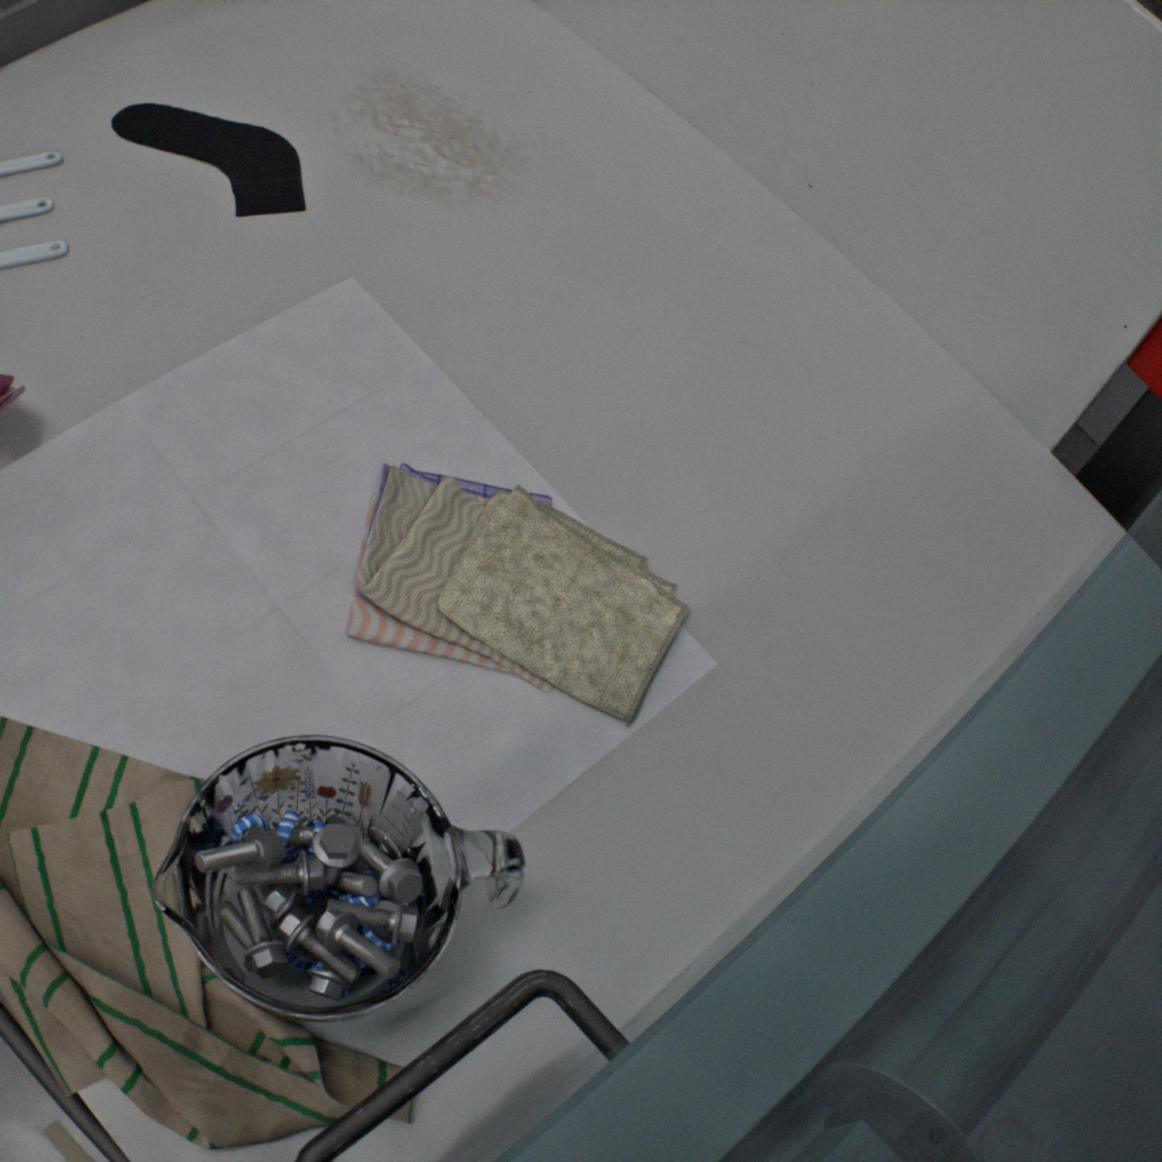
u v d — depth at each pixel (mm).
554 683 834
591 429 964
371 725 800
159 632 797
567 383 982
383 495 862
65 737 743
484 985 730
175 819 719
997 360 1070
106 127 1027
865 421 1036
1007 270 1007
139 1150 624
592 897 775
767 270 1105
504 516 865
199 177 1015
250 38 1132
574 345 1004
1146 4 1861
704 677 875
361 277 993
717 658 885
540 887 771
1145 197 858
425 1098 686
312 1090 658
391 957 643
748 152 1161
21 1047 736
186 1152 632
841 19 986
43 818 712
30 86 1041
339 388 930
